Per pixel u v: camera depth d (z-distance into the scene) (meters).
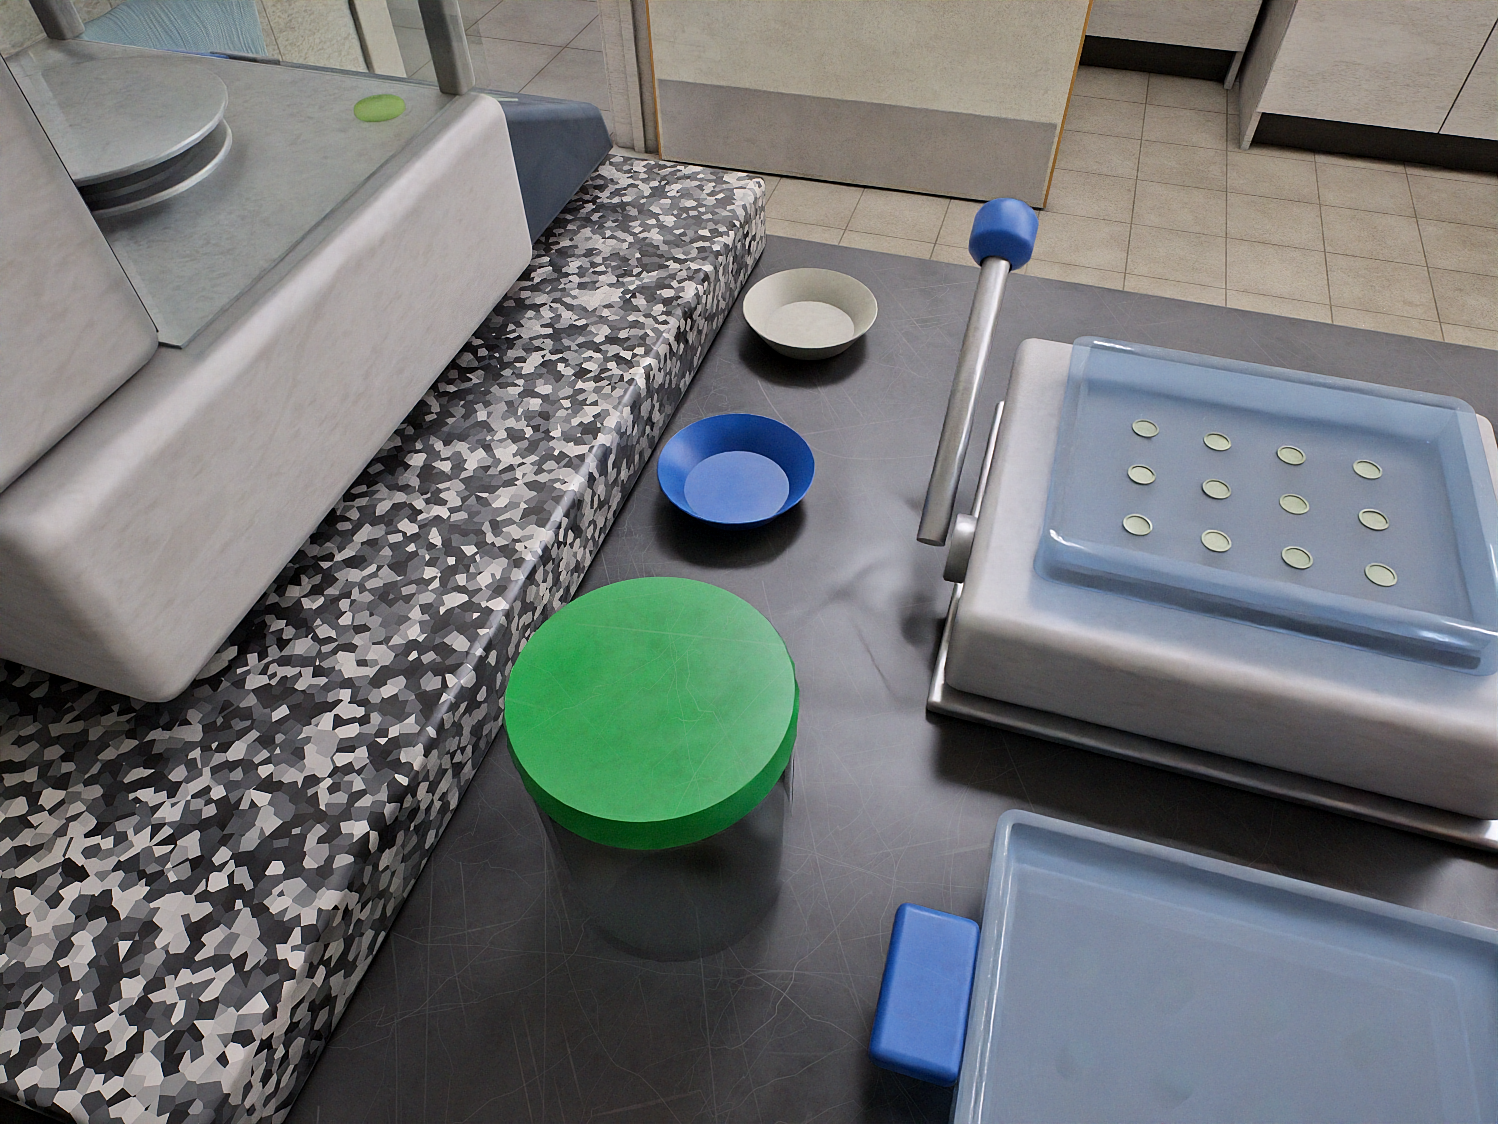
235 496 0.276
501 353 0.394
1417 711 0.276
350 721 0.284
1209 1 2.458
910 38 2.026
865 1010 0.270
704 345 0.447
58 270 0.226
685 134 2.313
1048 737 0.320
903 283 0.492
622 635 0.241
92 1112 0.219
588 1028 0.267
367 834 0.262
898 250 2.127
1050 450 0.345
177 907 0.249
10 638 0.265
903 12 1.993
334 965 0.258
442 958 0.280
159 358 0.262
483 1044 0.265
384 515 0.337
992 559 0.313
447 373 0.386
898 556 0.376
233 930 0.245
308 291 0.288
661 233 0.450
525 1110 0.255
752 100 2.210
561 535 0.338
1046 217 2.206
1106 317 0.472
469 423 0.367
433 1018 0.269
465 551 0.326
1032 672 0.305
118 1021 0.232
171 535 0.257
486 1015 0.270
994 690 0.318
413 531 0.332
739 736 0.223
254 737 0.281
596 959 0.279
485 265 0.376
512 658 0.322
